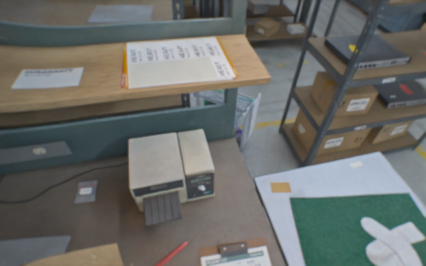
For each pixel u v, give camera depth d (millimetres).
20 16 889
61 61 656
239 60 723
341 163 1136
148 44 740
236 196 982
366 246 883
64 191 940
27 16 897
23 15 897
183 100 1239
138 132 1010
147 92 605
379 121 1909
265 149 2323
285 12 4038
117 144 1025
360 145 2308
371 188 1056
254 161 2219
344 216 956
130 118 950
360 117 1918
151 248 830
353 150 2260
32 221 861
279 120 2604
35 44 687
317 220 938
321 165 1119
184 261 811
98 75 627
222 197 974
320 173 1090
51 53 677
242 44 786
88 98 572
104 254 589
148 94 610
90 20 927
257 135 2436
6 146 891
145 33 744
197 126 1077
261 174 2132
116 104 1224
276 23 3445
